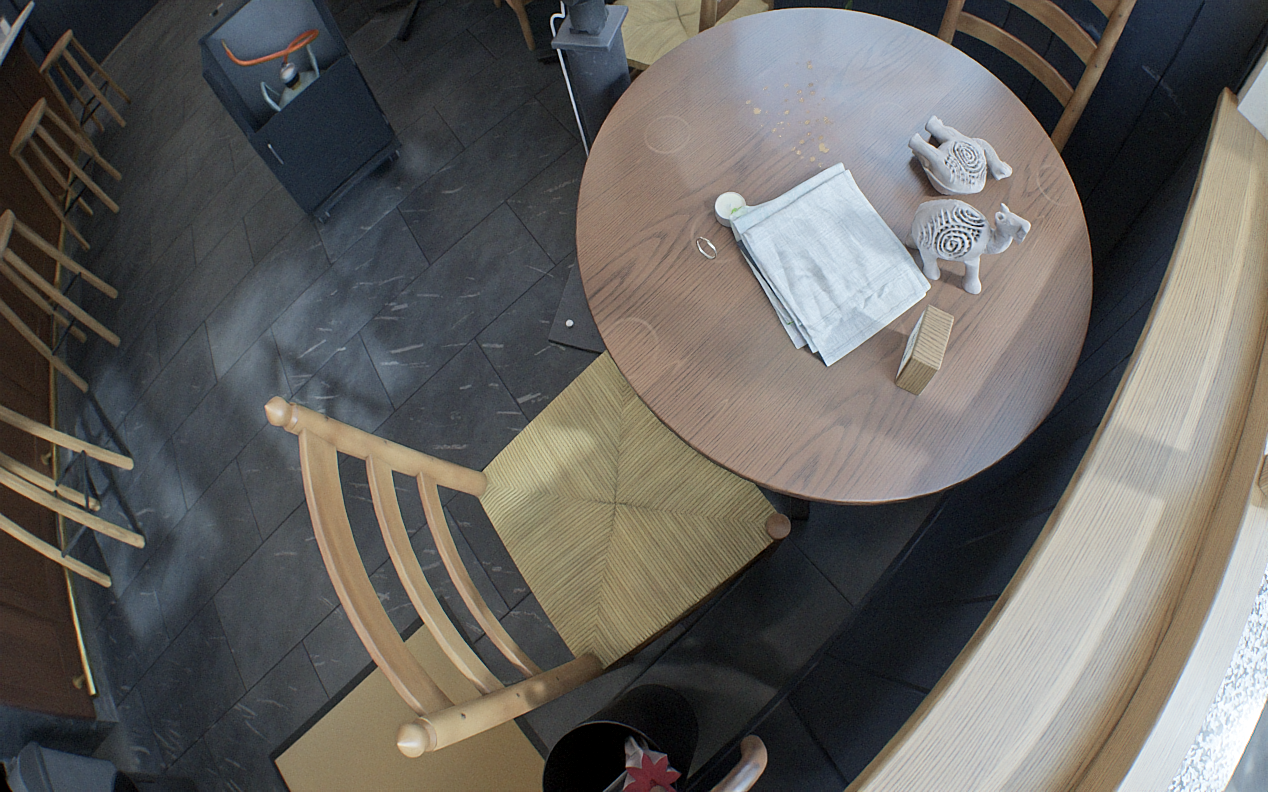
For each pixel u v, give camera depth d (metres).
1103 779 0.284
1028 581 0.401
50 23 2.246
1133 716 0.312
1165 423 0.447
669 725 0.784
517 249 1.613
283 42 1.480
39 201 1.601
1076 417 0.655
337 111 1.504
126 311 1.612
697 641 1.123
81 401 1.413
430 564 1.208
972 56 1.250
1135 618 0.368
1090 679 0.351
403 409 1.398
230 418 1.389
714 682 1.079
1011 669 0.368
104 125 2.372
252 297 1.596
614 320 0.648
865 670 0.702
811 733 0.653
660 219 0.709
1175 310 0.502
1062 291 0.633
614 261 0.685
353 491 1.291
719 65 0.835
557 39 0.868
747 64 0.833
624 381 0.940
